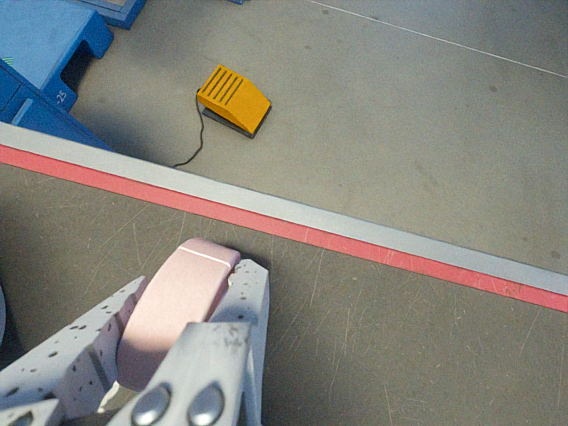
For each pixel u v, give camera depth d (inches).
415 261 6.55
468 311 6.22
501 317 6.27
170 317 3.07
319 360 5.56
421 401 5.55
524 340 6.17
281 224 6.45
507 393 5.79
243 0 53.45
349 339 5.75
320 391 5.40
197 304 3.19
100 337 2.69
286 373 5.42
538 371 6.00
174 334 3.02
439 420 5.49
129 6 47.65
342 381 5.49
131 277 5.62
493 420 5.60
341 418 5.30
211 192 7.50
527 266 7.93
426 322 6.04
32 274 5.43
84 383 2.44
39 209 5.81
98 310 3.11
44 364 2.29
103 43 45.55
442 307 6.18
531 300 6.60
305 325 5.73
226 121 44.44
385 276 6.24
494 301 6.36
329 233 6.53
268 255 6.08
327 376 5.49
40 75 37.77
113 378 2.87
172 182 7.46
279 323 5.68
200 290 3.31
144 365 3.00
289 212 7.59
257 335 2.60
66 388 2.17
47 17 40.76
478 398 5.69
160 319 3.05
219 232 6.11
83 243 5.71
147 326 3.01
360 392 5.47
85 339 2.59
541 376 5.97
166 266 3.43
